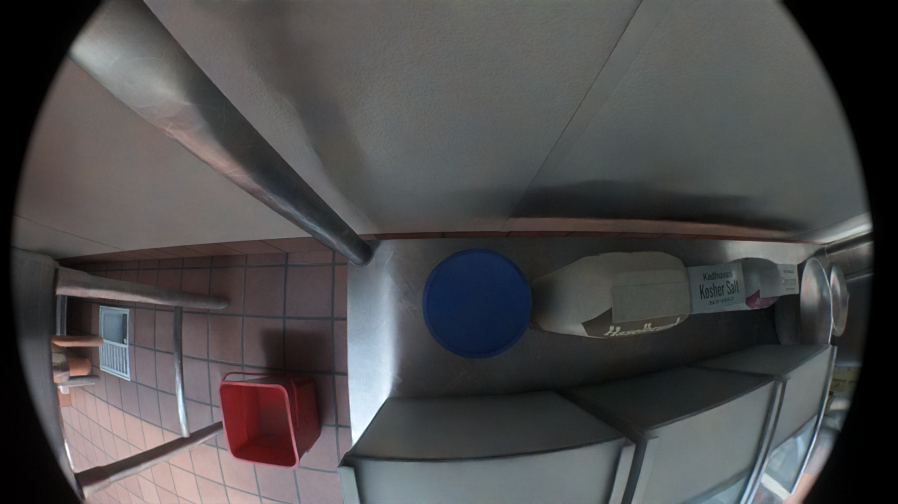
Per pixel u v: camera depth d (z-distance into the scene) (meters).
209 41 0.128
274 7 0.120
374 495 0.236
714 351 0.471
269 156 0.181
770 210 0.411
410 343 0.484
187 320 0.750
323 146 0.291
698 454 0.236
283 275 0.777
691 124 0.222
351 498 0.223
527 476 0.237
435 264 0.507
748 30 0.093
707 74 0.152
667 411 0.272
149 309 0.753
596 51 0.163
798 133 0.166
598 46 0.158
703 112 0.199
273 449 0.583
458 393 0.469
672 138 0.254
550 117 0.250
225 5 0.106
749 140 0.217
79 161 0.185
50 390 0.164
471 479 0.237
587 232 0.651
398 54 0.177
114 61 0.052
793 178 0.262
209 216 0.457
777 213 0.421
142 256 0.732
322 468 0.678
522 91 0.217
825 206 0.319
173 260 0.786
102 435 0.638
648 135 0.258
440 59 0.184
